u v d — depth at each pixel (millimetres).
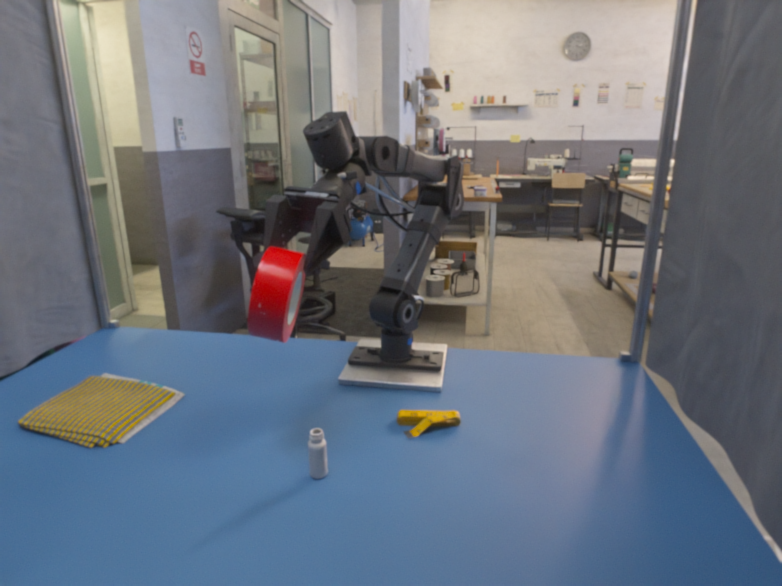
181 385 953
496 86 6284
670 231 926
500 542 576
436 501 643
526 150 6434
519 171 6523
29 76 1017
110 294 3538
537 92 6216
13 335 1007
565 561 548
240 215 2552
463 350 1098
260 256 2959
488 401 886
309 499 649
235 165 3333
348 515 621
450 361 1045
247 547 572
